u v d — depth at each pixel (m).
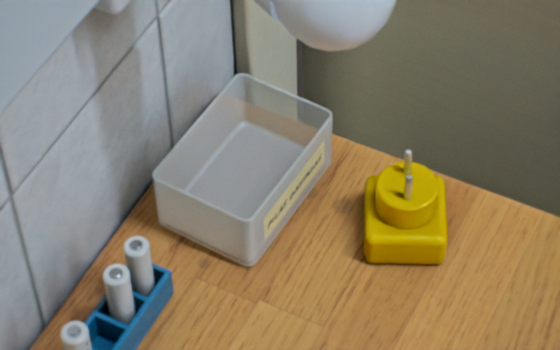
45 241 0.787
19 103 0.707
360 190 0.877
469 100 0.995
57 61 0.728
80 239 0.827
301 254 0.846
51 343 0.808
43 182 0.761
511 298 0.823
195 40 0.879
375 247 0.826
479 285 0.830
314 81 1.070
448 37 0.963
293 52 1.007
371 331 0.810
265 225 0.827
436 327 0.811
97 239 0.848
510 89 0.966
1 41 0.438
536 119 0.973
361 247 0.849
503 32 0.933
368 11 0.650
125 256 0.789
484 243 0.849
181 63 0.871
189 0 0.850
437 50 0.977
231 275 0.837
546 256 0.843
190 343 0.806
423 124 1.038
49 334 0.812
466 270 0.837
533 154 0.998
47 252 0.794
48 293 0.813
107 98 0.796
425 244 0.822
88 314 0.820
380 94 1.040
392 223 0.824
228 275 0.837
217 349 0.803
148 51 0.824
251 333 0.810
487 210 0.866
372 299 0.824
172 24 0.840
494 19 0.929
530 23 0.915
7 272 0.758
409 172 0.826
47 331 0.813
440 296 0.825
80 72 0.755
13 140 0.714
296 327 0.812
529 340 0.804
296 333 0.810
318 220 0.863
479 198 0.872
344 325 0.813
